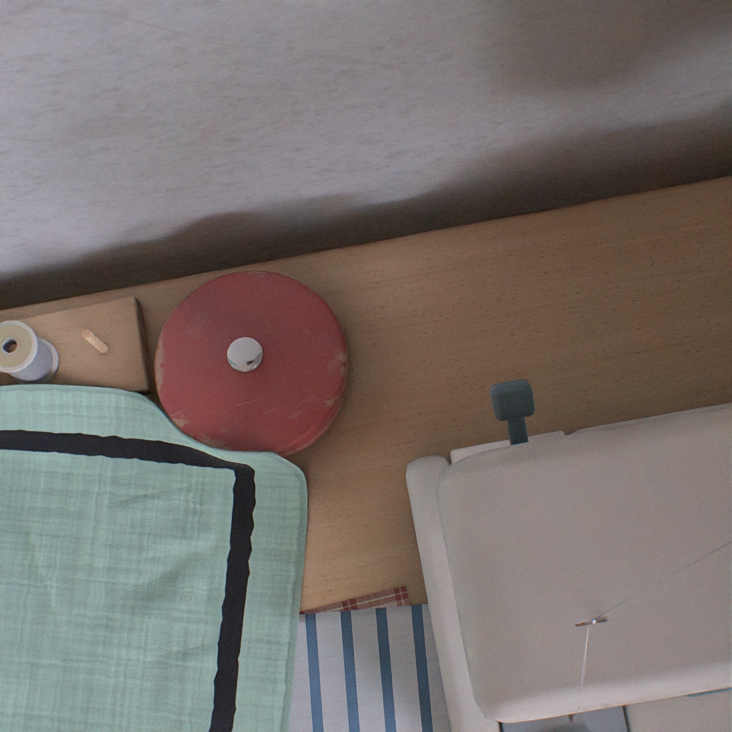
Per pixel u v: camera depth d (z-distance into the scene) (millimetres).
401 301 790
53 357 781
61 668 755
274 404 742
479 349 780
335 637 746
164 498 773
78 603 763
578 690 467
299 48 607
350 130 703
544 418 767
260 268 802
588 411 766
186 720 741
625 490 481
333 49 613
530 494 483
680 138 793
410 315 788
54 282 855
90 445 783
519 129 739
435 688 735
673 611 470
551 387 771
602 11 621
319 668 743
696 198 790
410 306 789
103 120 645
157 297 803
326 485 768
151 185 730
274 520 765
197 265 869
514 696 472
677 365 768
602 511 480
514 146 762
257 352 733
